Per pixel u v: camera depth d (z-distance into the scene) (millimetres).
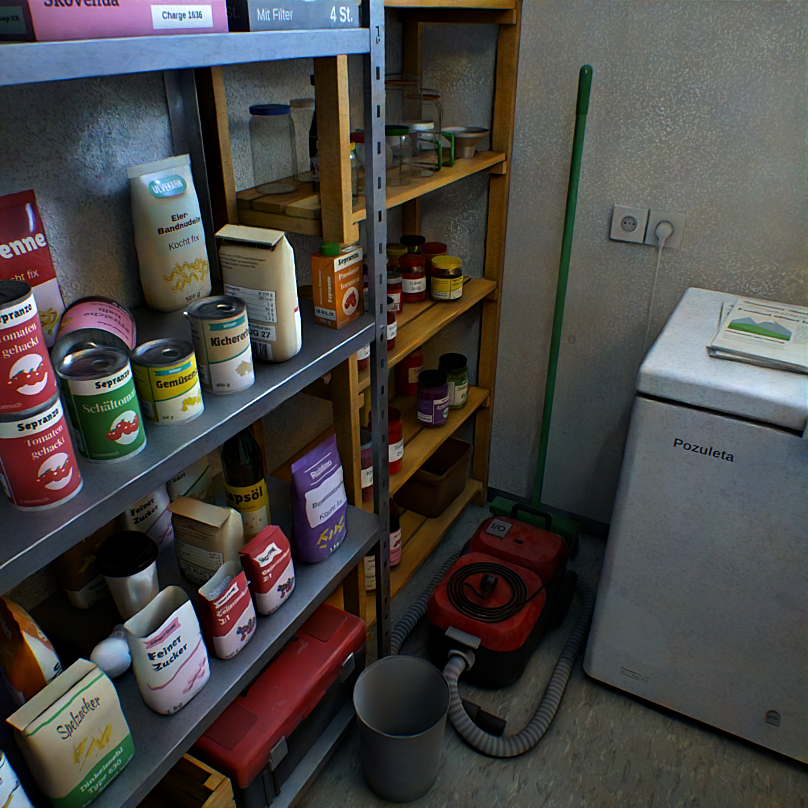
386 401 1236
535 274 1852
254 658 1072
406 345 1511
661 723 1563
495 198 1771
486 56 1667
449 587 1647
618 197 1661
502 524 1829
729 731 1491
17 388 644
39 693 832
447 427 1850
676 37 1458
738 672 1413
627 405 1886
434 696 1435
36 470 686
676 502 1315
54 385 683
